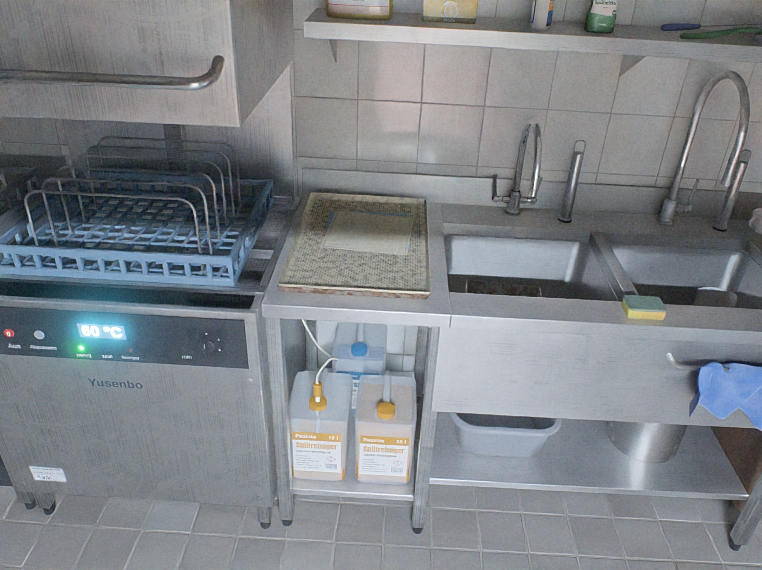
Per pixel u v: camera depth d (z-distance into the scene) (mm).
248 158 2075
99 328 1576
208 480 1863
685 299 2126
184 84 1169
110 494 1914
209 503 2100
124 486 1892
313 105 2006
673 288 2107
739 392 1559
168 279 1629
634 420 1731
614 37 1625
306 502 2122
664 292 2116
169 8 1182
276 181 2115
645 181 2098
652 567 1960
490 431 1929
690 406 1630
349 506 2116
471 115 2005
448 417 2184
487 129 2027
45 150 2118
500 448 2009
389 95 1981
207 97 1268
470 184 2110
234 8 1207
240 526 2030
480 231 2029
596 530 2073
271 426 1834
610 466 2020
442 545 2001
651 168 2074
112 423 1755
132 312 1553
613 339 1591
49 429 1778
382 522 2067
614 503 2171
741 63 1890
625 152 2049
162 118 1294
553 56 1901
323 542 1993
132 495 1912
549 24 1670
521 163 2005
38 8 1189
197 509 2078
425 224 1972
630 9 1825
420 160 2089
